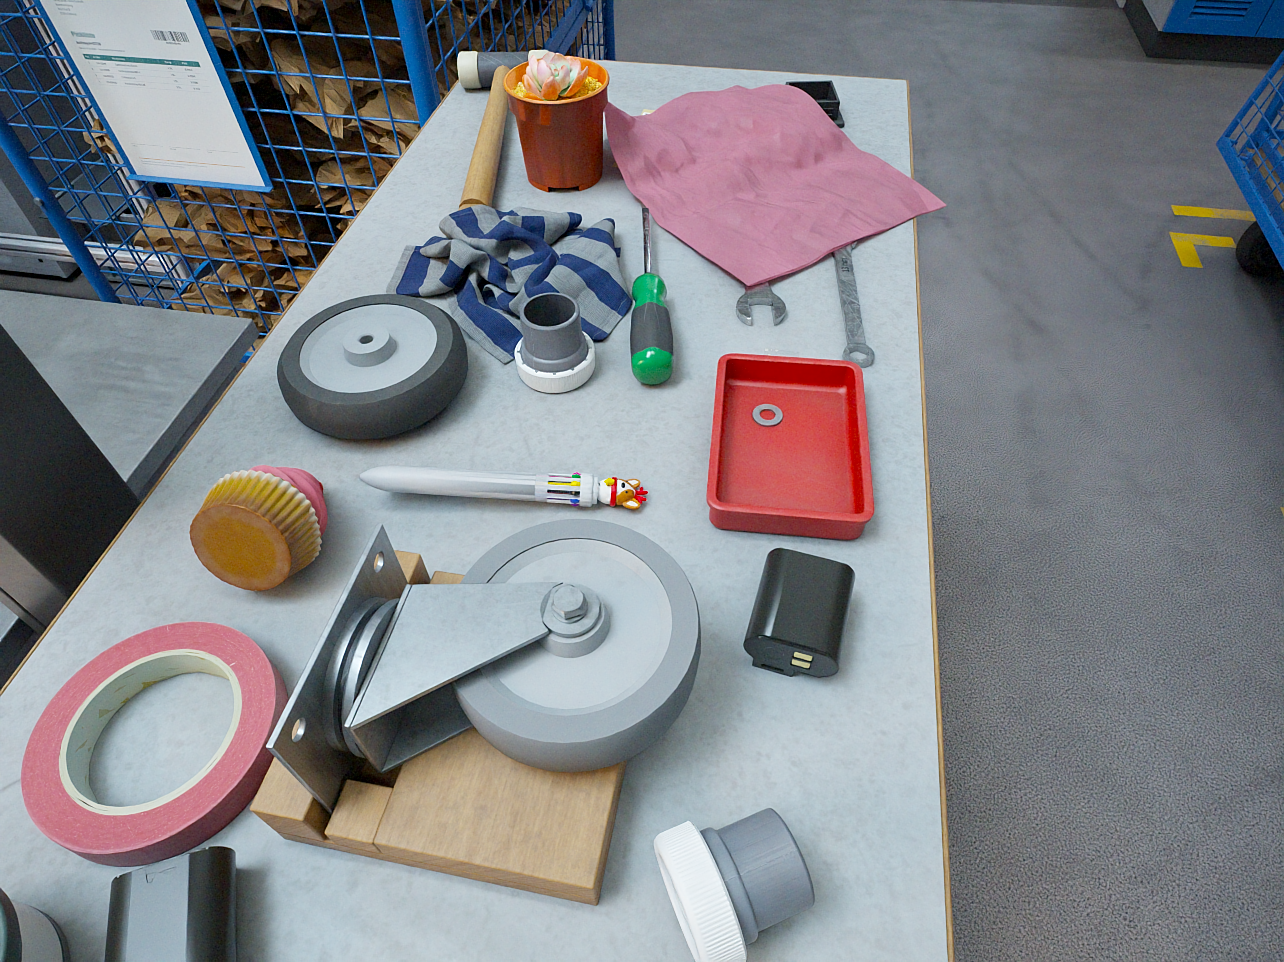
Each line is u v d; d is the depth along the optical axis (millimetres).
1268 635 1417
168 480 509
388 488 473
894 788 377
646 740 341
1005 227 2242
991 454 1703
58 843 350
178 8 989
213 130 1119
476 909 347
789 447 511
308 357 531
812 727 396
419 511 489
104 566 467
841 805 372
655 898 349
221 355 738
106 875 359
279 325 606
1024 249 2174
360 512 489
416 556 416
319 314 553
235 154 1143
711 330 593
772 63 2949
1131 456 1691
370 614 347
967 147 2530
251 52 1088
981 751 1295
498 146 739
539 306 546
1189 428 1739
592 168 712
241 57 1117
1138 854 1191
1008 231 2230
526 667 348
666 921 343
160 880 327
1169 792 1248
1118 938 1122
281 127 1226
